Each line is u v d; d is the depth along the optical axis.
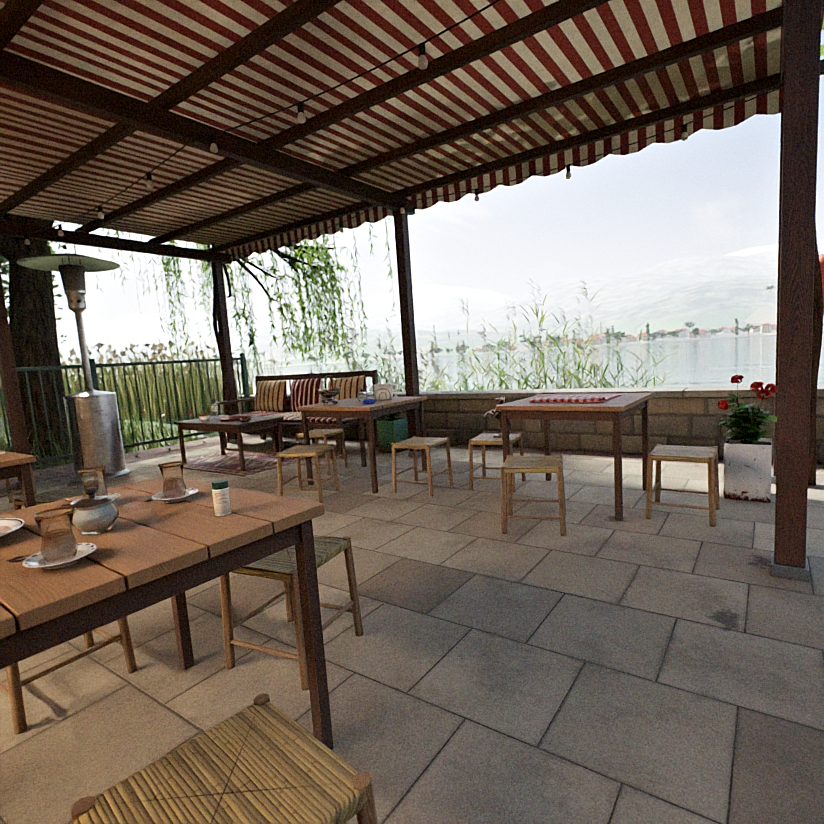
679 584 2.005
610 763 1.172
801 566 1.968
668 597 1.910
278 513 1.139
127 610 0.878
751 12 2.451
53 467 5.666
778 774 1.113
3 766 1.286
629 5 2.350
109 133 3.149
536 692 1.431
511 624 1.794
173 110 3.032
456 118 3.397
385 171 4.260
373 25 2.361
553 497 3.280
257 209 4.736
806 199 1.809
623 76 2.813
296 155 3.798
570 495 3.299
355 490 3.789
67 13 2.143
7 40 2.176
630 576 2.101
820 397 3.604
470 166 4.252
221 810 0.703
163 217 5.087
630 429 4.377
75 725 1.420
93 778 1.228
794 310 1.872
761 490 2.909
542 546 2.481
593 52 2.747
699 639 1.631
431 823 1.051
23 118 2.997
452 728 1.314
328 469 4.346
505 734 1.282
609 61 2.839
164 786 0.750
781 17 2.398
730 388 3.962
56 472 5.346
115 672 1.662
